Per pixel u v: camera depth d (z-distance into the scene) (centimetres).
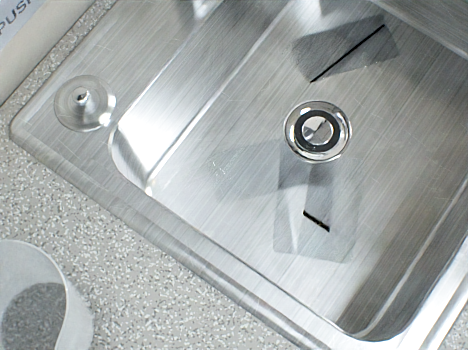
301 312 73.9
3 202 78.2
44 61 83.5
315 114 99.5
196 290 75.0
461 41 100.7
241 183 96.5
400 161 97.3
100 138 80.2
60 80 82.4
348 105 100.0
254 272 75.3
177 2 85.6
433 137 98.4
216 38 90.7
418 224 94.5
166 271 75.6
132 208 77.6
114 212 77.4
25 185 78.8
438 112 99.6
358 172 96.8
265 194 96.0
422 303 74.3
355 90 100.7
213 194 96.1
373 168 97.0
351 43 103.0
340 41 103.1
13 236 76.9
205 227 94.7
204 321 74.0
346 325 90.5
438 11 98.8
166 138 95.1
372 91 100.6
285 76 101.4
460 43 101.1
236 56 99.9
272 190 96.1
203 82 95.1
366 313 90.9
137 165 91.5
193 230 76.8
